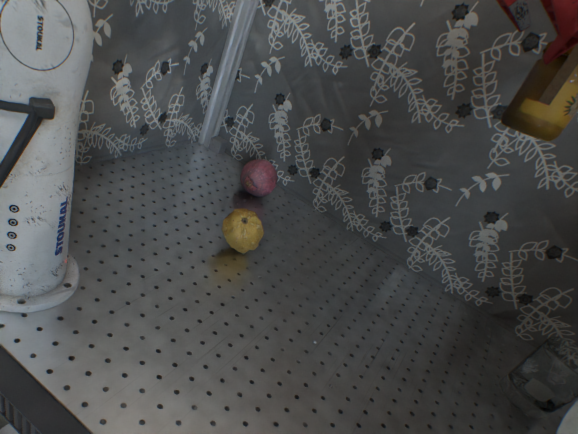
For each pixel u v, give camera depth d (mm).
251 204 800
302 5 732
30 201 371
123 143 750
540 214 667
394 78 700
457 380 605
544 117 457
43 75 302
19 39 277
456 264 769
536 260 696
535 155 639
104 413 388
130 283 529
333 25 718
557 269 685
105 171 711
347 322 621
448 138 693
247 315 558
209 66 813
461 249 753
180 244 626
